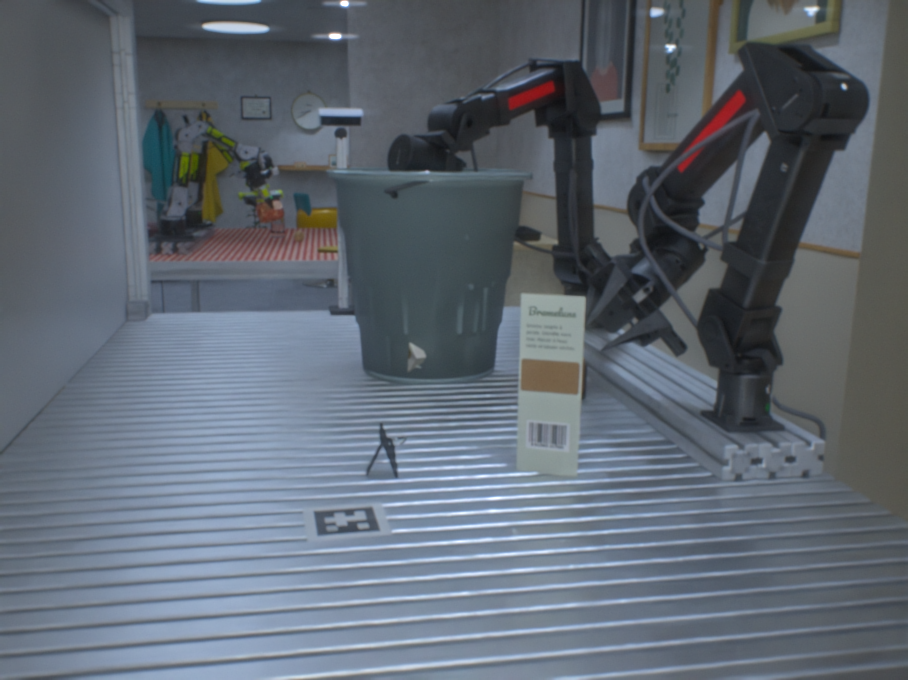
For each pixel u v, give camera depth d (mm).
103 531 812
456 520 845
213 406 1211
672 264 1049
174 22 7837
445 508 873
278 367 1425
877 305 1708
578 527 832
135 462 990
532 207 3963
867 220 1665
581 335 927
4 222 1051
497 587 716
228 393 1275
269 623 658
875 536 820
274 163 9343
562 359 938
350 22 4358
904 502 1818
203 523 832
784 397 1953
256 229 4331
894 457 1790
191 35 8742
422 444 1061
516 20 4155
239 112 9171
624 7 2793
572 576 736
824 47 1774
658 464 1002
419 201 1231
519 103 1378
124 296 1775
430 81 4487
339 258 1866
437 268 1264
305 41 9131
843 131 884
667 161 1056
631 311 1106
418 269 1264
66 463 985
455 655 619
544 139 3750
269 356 1499
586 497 904
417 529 825
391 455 959
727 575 746
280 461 998
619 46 2845
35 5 1205
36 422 1129
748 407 991
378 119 4482
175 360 1469
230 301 7046
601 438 1091
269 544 789
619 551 783
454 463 998
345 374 1385
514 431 1114
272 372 1393
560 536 817
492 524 838
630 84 2769
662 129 2534
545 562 761
